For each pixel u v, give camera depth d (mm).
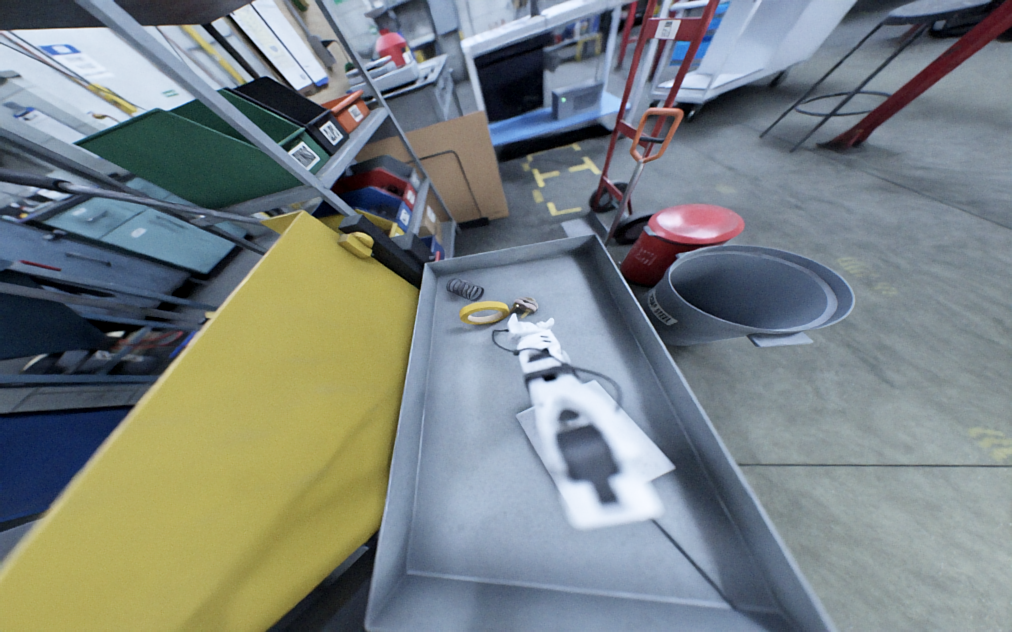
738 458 654
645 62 1524
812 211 1087
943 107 1297
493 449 338
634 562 245
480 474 323
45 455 742
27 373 1264
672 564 239
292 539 246
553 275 512
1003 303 723
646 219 1039
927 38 1784
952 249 849
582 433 135
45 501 728
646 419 317
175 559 174
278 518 239
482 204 1526
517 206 1705
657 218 790
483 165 1263
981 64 1446
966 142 1119
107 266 1599
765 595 216
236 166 450
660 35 604
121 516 157
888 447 602
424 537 297
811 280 560
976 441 575
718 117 1801
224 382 221
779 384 731
